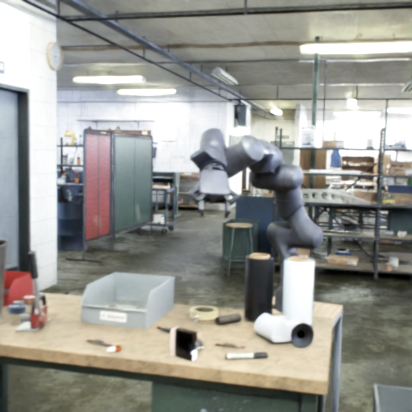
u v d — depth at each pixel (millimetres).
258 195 8067
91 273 7066
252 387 1705
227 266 7584
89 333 1994
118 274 2395
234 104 16130
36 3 5821
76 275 6934
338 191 7392
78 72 12395
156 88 15264
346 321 5235
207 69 11626
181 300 5858
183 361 1744
